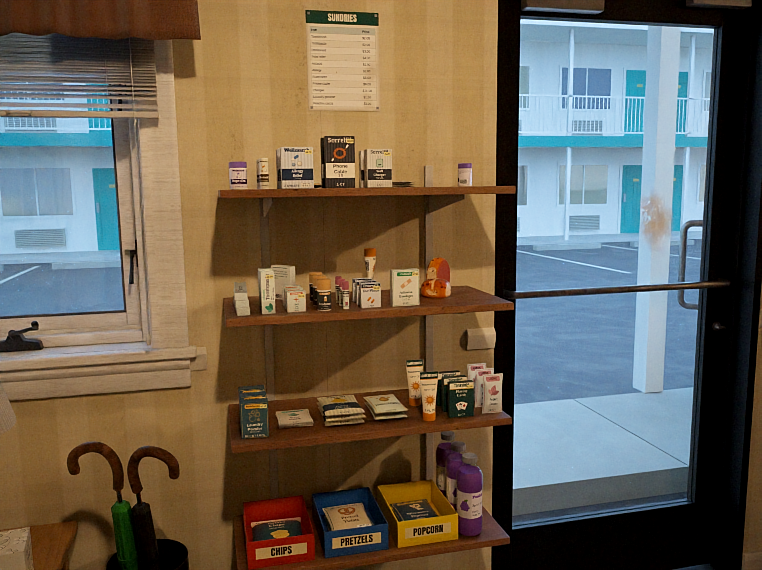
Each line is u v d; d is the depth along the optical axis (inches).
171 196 68.44
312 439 62.71
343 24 70.69
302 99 70.84
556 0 78.65
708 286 88.31
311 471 76.80
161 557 71.78
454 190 62.72
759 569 94.48
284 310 63.18
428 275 73.68
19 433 68.60
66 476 70.31
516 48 80.16
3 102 62.71
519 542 89.75
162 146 67.58
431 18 72.97
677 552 96.39
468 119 75.56
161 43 66.24
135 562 63.63
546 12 80.45
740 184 89.00
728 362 92.63
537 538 90.34
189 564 74.83
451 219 76.70
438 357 78.66
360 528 66.33
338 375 76.00
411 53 72.97
